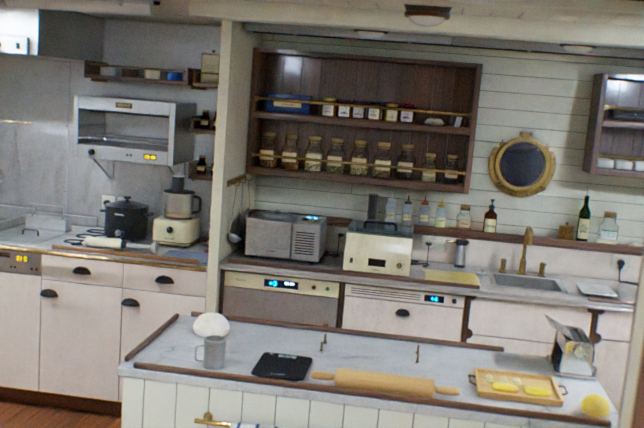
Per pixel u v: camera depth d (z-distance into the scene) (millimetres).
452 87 4445
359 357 2741
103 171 4654
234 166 4190
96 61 4525
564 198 4547
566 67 4355
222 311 4152
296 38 4521
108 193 4796
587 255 4367
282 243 4168
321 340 2896
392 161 4548
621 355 3871
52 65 4730
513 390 2485
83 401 4319
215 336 2539
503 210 4607
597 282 4276
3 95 4798
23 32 3895
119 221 4434
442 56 4434
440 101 4464
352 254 4034
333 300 4032
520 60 4379
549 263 4401
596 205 4529
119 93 4699
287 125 4600
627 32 2948
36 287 4186
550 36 2987
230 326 2979
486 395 2447
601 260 4361
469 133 4250
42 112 4780
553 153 4499
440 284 3916
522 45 3890
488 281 4092
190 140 4587
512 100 4455
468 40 3921
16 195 4878
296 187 4751
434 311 3967
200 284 4060
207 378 2436
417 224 4690
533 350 3926
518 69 4396
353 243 4040
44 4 3365
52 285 4172
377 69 4491
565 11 2112
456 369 2695
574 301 3837
